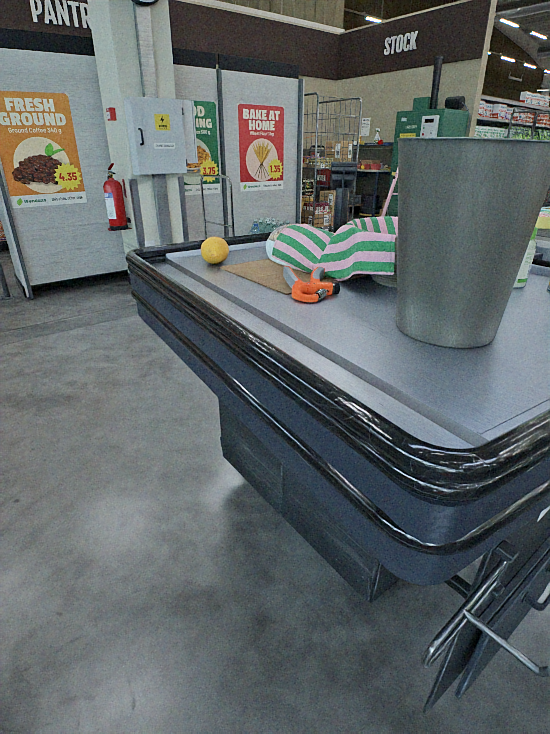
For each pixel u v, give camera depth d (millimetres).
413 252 612
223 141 4024
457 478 370
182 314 850
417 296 641
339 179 1301
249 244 1344
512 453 381
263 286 952
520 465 407
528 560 733
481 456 371
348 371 614
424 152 529
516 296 895
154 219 3425
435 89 6070
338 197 1373
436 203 551
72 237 3578
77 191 3465
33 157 3186
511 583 692
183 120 3267
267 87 4126
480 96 6090
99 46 2979
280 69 4132
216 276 1029
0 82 2890
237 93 3968
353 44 7358
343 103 7951
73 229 3559
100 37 2921
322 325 741
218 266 1118
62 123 3216
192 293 793
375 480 443
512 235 567
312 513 1153
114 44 2788
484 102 6328
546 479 484
